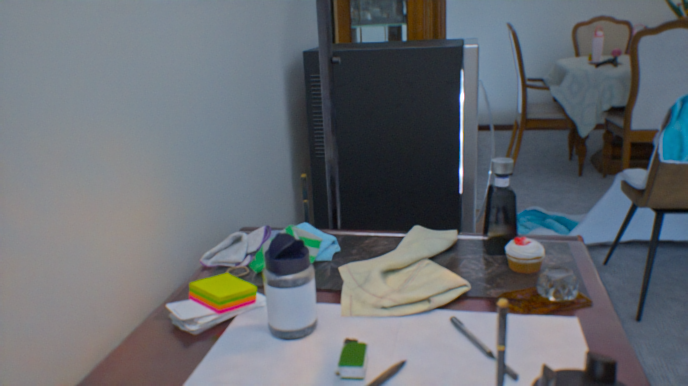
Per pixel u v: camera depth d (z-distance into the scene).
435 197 1.752
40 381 0.777
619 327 0.859
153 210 1.049
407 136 1.714
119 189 0.946
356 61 1.679
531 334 0.851
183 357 0.841
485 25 5.719
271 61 1.654
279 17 1.716
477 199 3.884
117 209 0.942
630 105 3.619
